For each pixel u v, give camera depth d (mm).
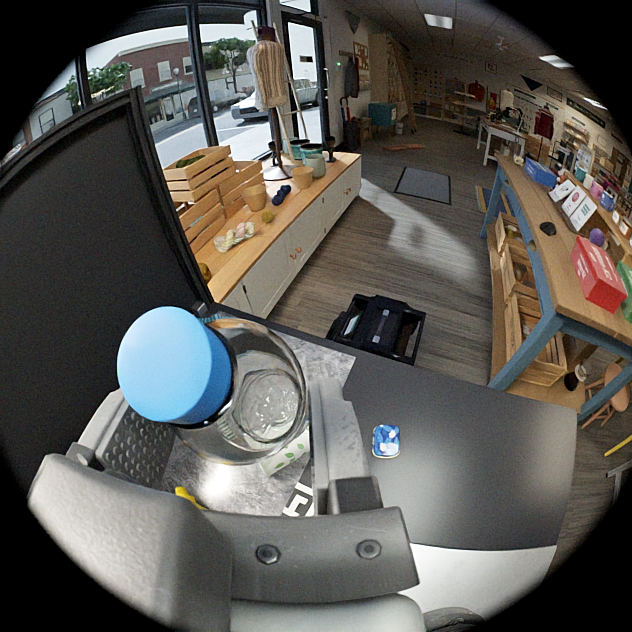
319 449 65
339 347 573
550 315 633
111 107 236
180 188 1198
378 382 514
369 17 2768
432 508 341
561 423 382
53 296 282
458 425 436
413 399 484
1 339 176
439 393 485
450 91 5705
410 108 4121
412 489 371
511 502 309
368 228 2149
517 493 317
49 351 284
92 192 303
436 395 483
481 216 2284
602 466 662
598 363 1118
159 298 536
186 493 349
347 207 2400
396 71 4312
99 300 385
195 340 53
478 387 481
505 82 4430
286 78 1953
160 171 401
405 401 483
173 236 496
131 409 73
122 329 453
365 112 4200
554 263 651
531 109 4601
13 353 203
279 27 1444
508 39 1801
